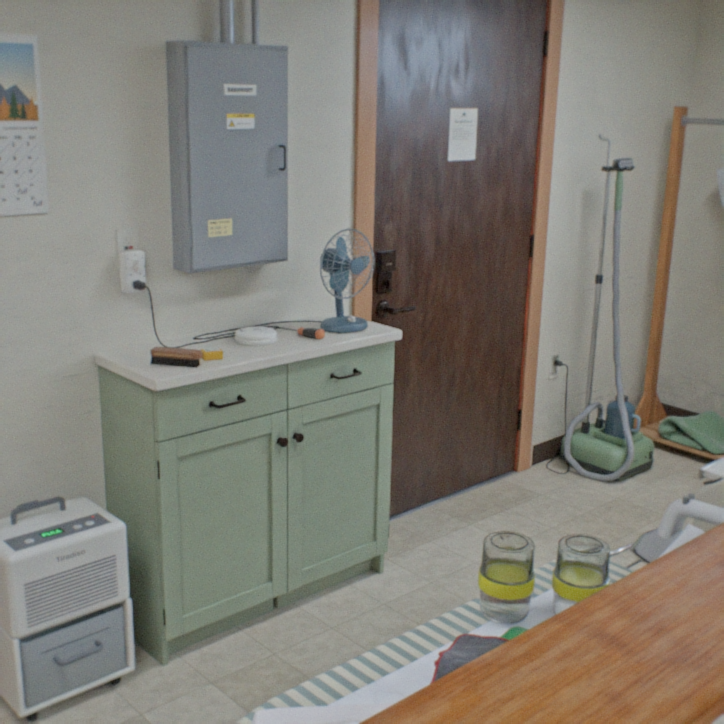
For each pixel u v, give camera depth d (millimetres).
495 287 4015
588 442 4377
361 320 3185
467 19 3563
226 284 3101
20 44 2495
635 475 4390
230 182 2902
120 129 2739
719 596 842
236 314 3154
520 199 3997
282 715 1100
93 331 2822
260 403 2878
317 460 3100
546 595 1570
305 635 3056
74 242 2721
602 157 4317
